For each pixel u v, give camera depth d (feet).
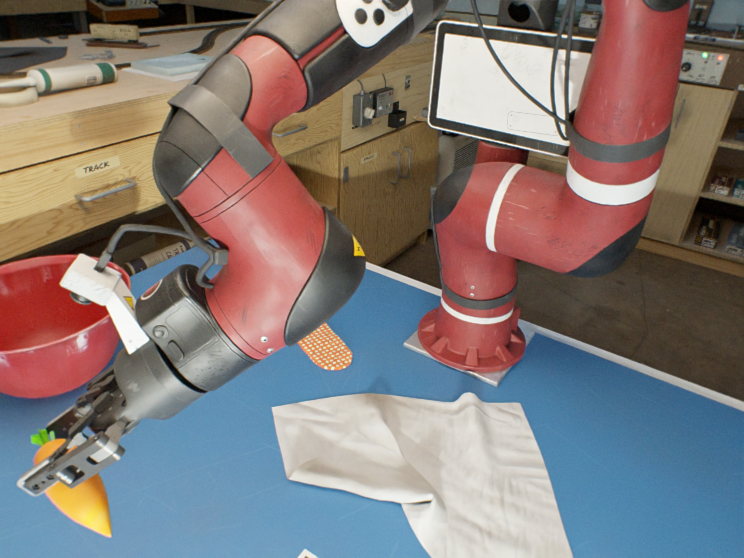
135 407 1.525
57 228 4.016
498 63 2.069
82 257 1.488
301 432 2.866
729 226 10.451
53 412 2.904
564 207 2.401
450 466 2.726
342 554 2.310
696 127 8.824
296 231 1.411
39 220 3.887
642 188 2.149
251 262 1.426
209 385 1.552
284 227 1.394
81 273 1.422
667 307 8.572
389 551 2.332
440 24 2.786
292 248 1.413
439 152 9.447
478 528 2.441
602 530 2.468
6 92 4.097
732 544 2.441
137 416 1.538
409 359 3.424
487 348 3.357
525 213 2.530
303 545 2.336
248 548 2.312
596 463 2.793
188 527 2.380
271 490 2.561
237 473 2.632
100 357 2.942
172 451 2.725
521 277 9.140
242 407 3.003
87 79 4.409
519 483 2.659
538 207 2.504
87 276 1.428
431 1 1.600
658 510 2.573
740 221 10.682
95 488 1.589
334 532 2.394
